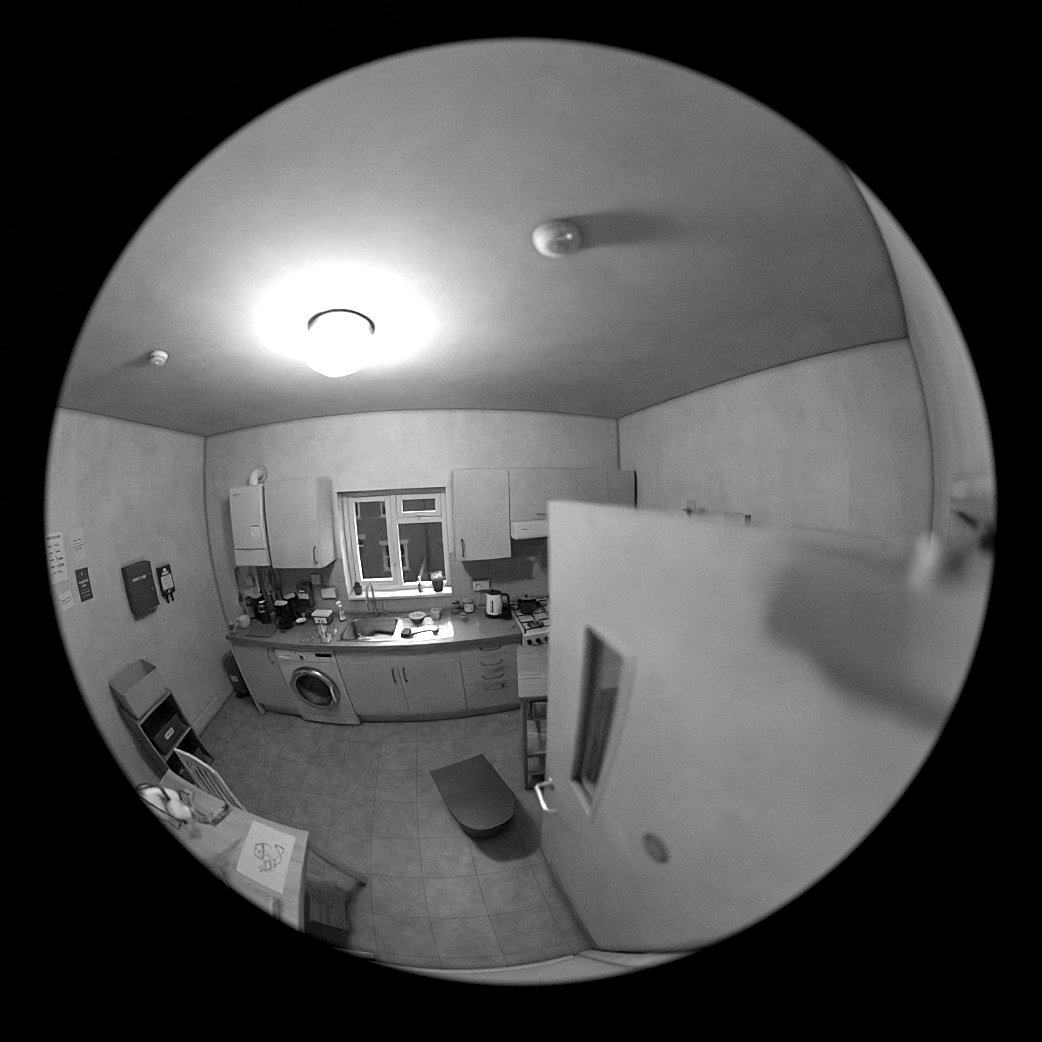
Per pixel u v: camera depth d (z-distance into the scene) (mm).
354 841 662
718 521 239
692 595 253
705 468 1766
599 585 445
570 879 435
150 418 750
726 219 324
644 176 277
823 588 95
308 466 2050
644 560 333
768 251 362
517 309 938
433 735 1810
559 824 593
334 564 2173
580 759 543
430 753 1605
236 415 1447
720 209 299
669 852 163
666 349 1192
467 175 311
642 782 278
